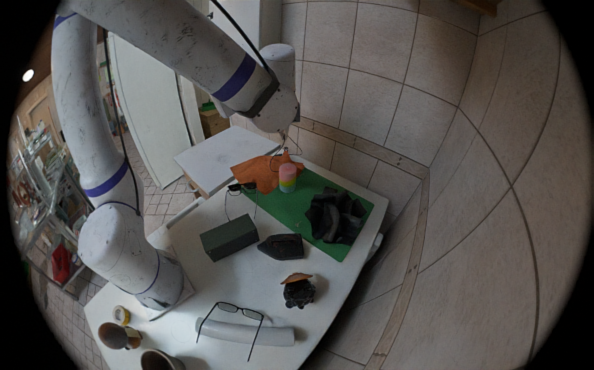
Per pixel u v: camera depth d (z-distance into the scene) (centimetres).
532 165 7.7
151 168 150.9
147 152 140.5
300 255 49.1
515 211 9.3
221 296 39.3
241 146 95.7
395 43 42.5
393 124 58.6
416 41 38.1
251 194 69.1
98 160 21.7
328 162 86.8
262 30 54.5
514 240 8.0
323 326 35.7
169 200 164.5
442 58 36.0
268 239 47.3
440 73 39.1
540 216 5.1
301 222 61.0
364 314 41.4
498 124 16.6
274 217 61.8
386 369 13.7
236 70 23.0
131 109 108.0
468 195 22.4
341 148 78.1
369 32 45.0
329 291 43.5
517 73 9.7
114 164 26.4
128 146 242.3
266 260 49.8
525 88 8.3
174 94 142.0
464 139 31.2
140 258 25.4
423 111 49.3
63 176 72.0
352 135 71.5
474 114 27.4
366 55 50.5
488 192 16.3
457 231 21.5
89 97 15.4
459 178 28.6
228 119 223.5
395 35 40.9
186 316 32.3
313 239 56.1
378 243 57.0
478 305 8.5
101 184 22.9
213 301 37.7
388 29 40.9
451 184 31.9
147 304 27.0
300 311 38.8
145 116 124.2
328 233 50.9
